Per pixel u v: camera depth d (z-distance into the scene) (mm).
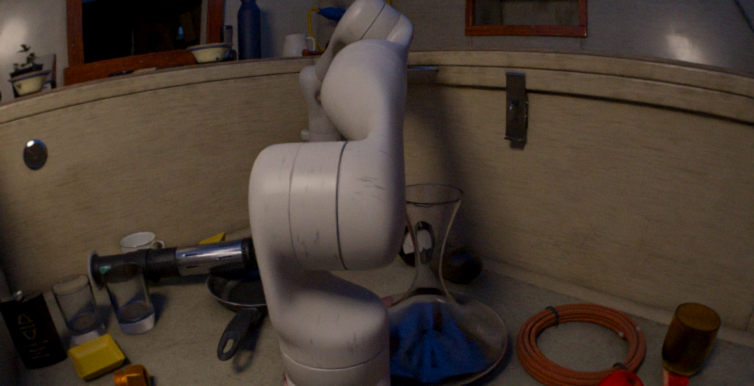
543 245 772
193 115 898
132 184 817
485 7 1354
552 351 554
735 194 491
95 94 711
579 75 629
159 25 3820
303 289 310
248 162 1033
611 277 682
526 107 730
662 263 607
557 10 1288
